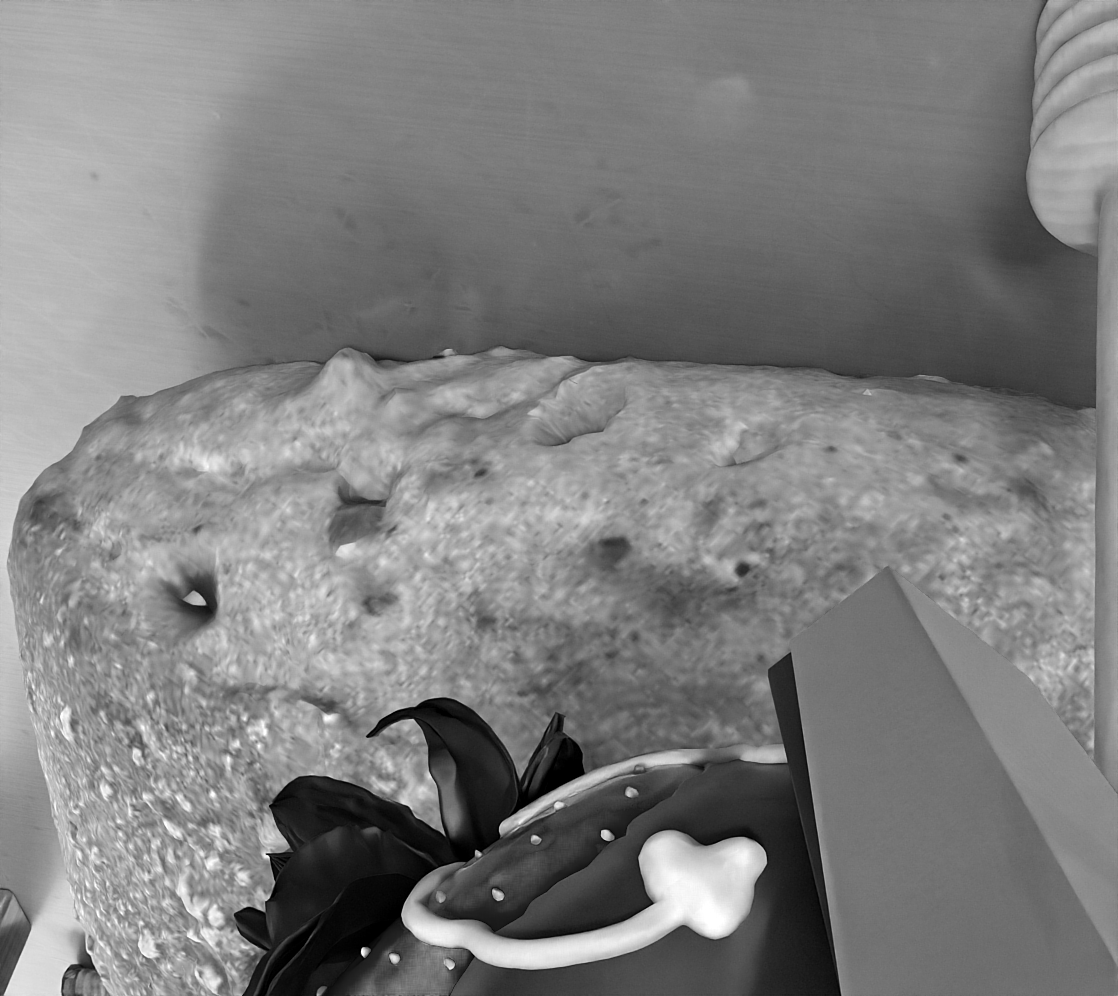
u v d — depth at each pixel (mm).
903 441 206
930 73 201
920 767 74
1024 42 196
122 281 255
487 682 204
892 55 201
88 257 253
